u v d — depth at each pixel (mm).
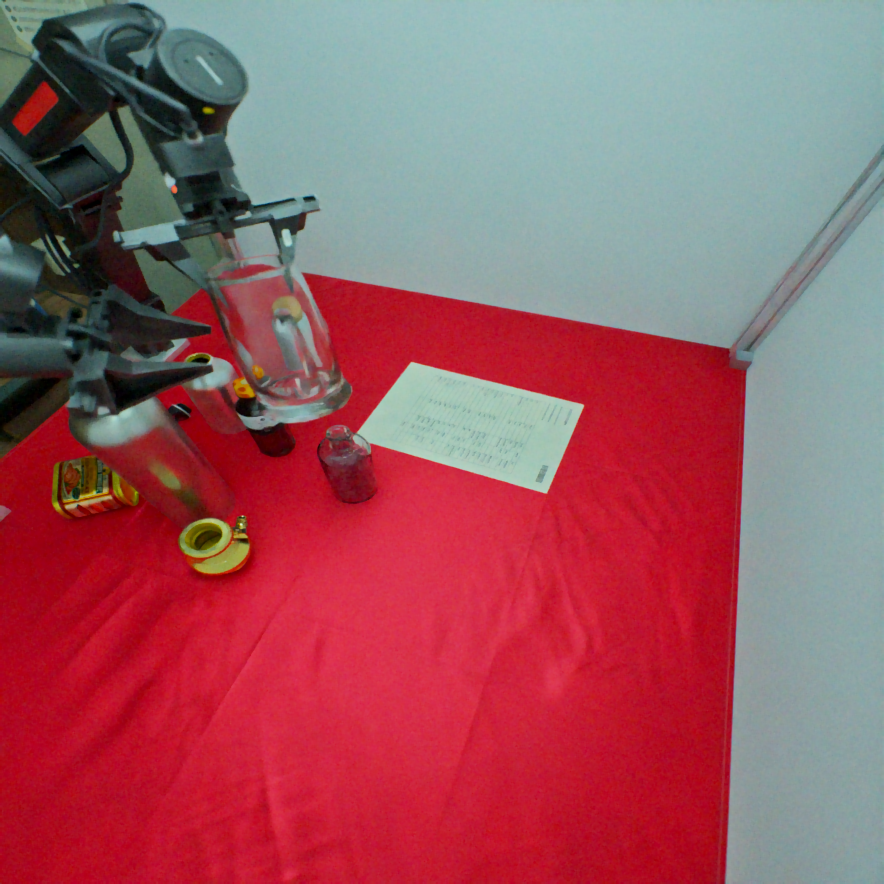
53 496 691
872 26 544
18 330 393
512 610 646
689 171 720
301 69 755
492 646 618
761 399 809
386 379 908
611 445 814
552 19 620
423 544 705
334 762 542
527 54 658
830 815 389
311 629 631
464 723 565
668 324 955
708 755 546
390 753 547
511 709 574
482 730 561
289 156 884
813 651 476
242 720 567
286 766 540
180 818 511
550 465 789
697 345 966
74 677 595
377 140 814
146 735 558
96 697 582
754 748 511
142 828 506
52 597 656
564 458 798
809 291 772
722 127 664
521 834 503
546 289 968
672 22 590
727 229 773
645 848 497
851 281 655
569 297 969
